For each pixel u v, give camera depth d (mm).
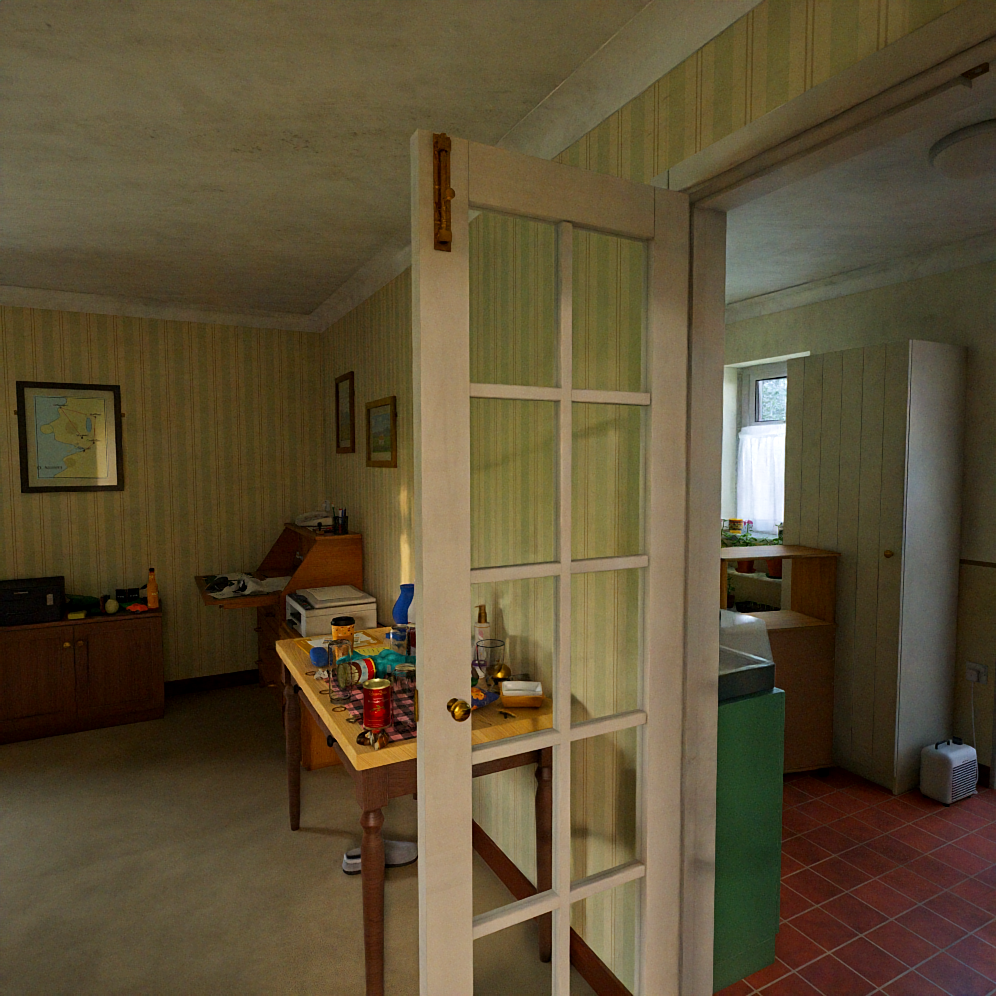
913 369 2762
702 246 1489
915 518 2826
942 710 3004
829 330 3549
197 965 1913
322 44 1513
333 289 3667
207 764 3183
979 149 1899
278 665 3578
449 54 1551
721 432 1575
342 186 2294
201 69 1608
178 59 1568
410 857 2385
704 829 1609
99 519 3890
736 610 3860
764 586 3980
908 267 3150
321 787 2956
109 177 2216
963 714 3020
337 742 1892
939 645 2964
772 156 1251
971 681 2962
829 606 3002
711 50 1358
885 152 2052
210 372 4125
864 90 1060
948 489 2930
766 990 1817
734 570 4049
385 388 3275
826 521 3104
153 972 1887
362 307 3574
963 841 2523
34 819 2698
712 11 1332
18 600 3395
